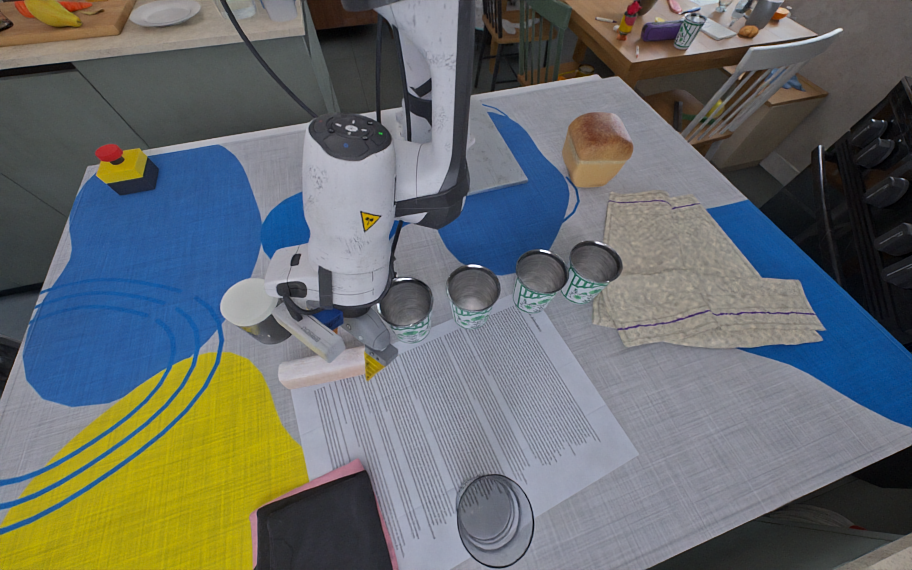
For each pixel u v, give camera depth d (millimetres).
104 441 444
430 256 609
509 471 432
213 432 452
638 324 524
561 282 497
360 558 371
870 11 1501
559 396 482
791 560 426
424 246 620
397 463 435
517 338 528
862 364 514
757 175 2023
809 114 1792
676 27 1266
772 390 492
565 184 712
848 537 434
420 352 514
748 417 472
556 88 905
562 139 791
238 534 395
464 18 254
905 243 699
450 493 419
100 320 534
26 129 981
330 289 337
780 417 472
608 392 487
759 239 641
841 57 1624
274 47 986
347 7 243
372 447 445
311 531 383
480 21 2417
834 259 807
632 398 483
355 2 234
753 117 1738
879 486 1158
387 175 287
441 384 489
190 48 933
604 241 627
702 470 436
